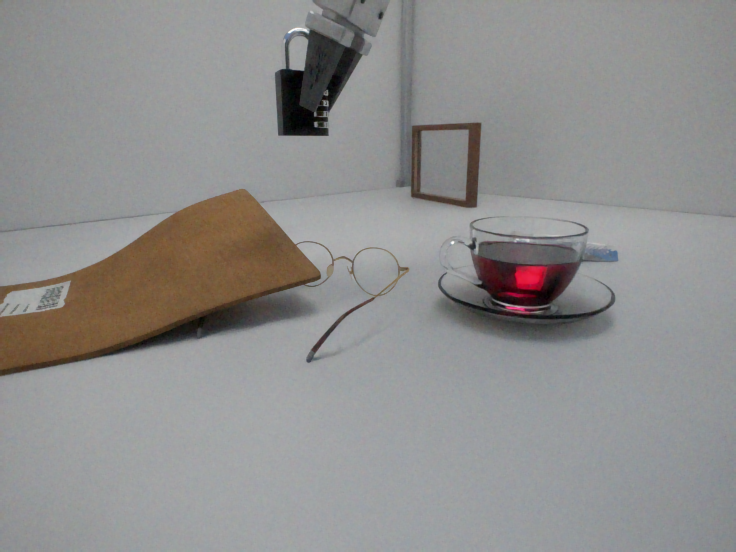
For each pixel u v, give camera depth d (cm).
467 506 18.0
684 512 17.6
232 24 91.4
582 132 94.0
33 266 53.1
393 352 30.9
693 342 31.8
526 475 19.6
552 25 94.2
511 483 19.1
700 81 78.1
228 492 18.8
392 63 121.1
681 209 83.8
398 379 27.4
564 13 92.1
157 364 29.6
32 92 72.8
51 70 73.8
